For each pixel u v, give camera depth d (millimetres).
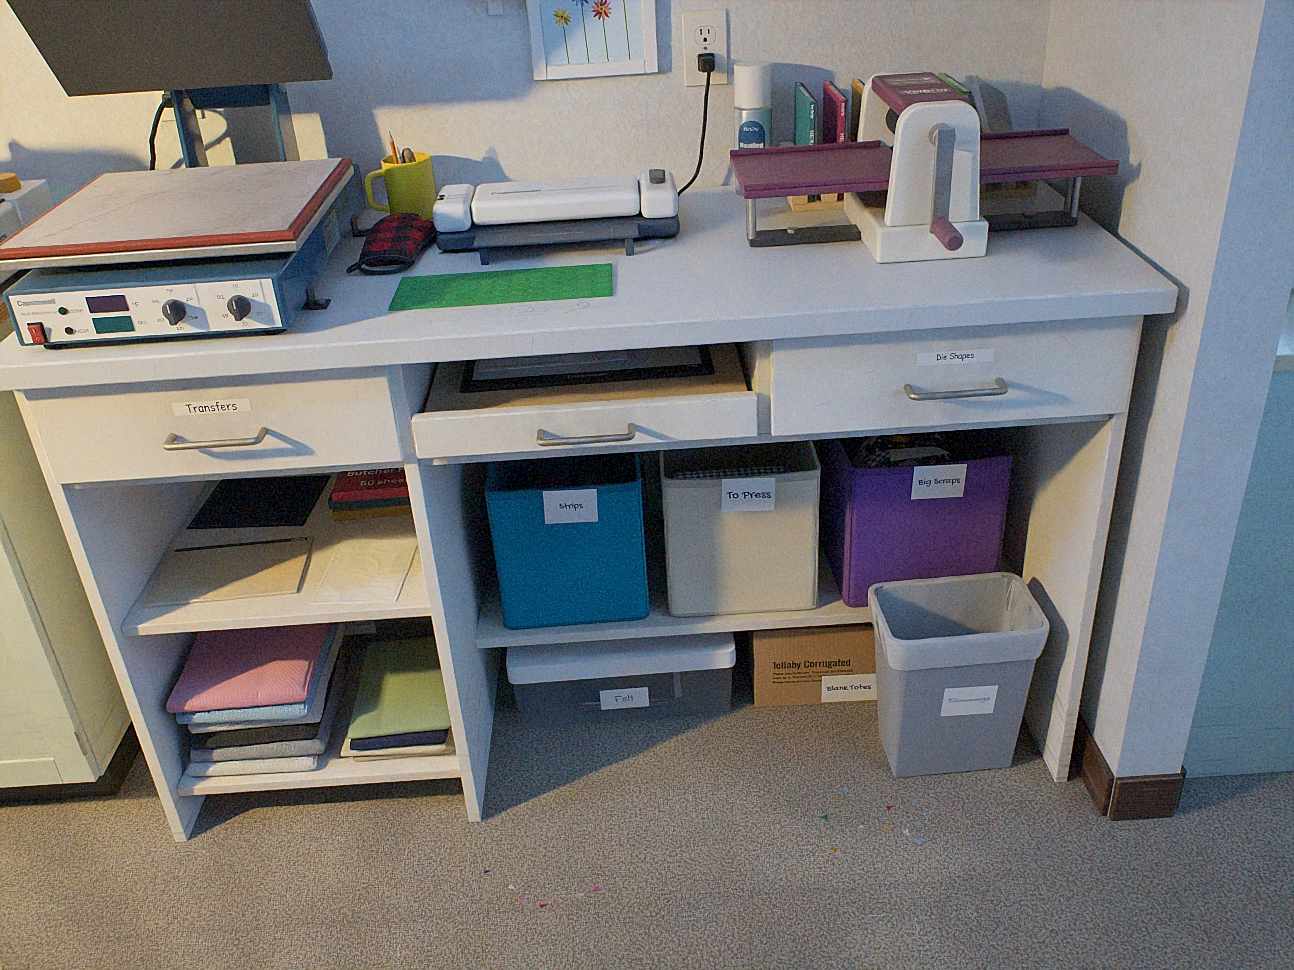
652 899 1741
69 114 1872
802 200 1795
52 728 1835
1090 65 1704
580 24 1819
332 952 1691
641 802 1916
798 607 1976
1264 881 1706
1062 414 1554
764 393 1545
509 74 1866
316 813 1936
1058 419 1580
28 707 1820
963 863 1767
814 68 1878
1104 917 1667
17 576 1698
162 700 1837
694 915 1711
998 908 1691
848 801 1892
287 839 1889
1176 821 1815
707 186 1967
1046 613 1887
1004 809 1857
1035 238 1631
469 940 1696
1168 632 1655
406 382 1524
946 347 1500
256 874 1828
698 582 1949
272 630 1948
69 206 1586
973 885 1730
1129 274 1487
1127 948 1620
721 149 1937
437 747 1873
